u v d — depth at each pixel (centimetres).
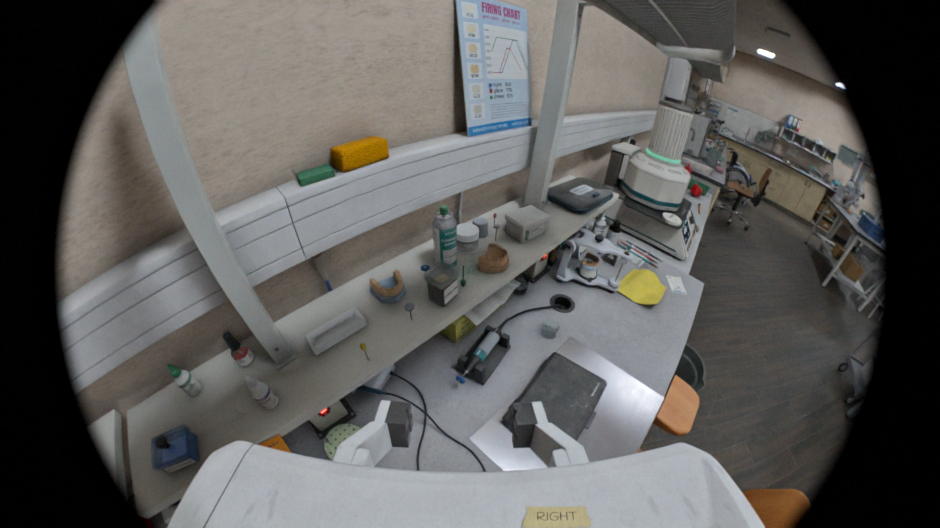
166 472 22.5
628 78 107.9
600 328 73.6
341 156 39.3
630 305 80.1
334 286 56.0
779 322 172.1
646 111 139.9
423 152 49.1
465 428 53.4
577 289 85.2
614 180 112.5
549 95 58.1
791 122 312.6
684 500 6.4
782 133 335.2
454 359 66.2
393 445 12.3
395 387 59.9
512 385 61.2
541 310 78.6
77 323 16.9
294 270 47.6
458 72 51.2
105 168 18.1
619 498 7.1
